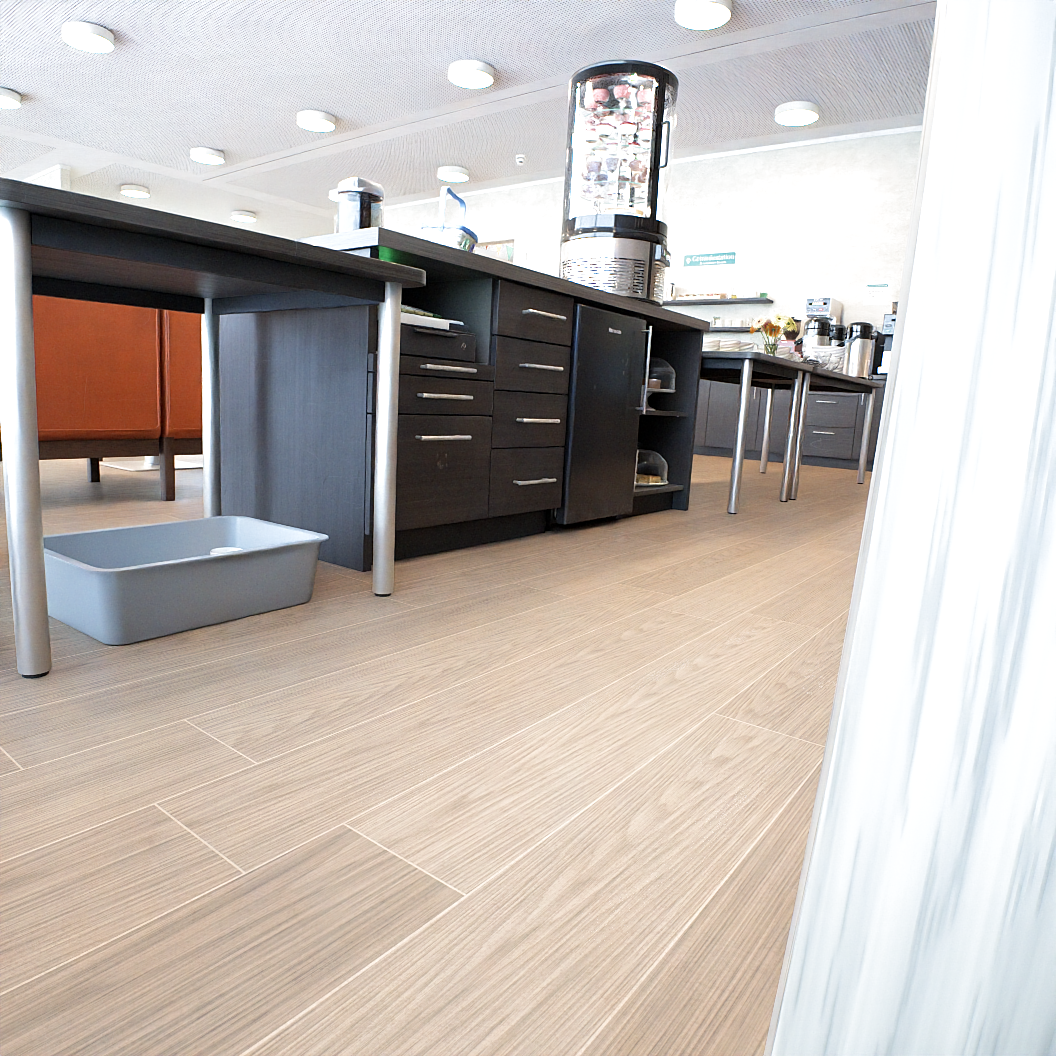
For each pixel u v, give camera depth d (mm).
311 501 2078
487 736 1054
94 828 773
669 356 3467
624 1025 563
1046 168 52
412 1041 537
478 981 601
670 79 3054
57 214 1065
